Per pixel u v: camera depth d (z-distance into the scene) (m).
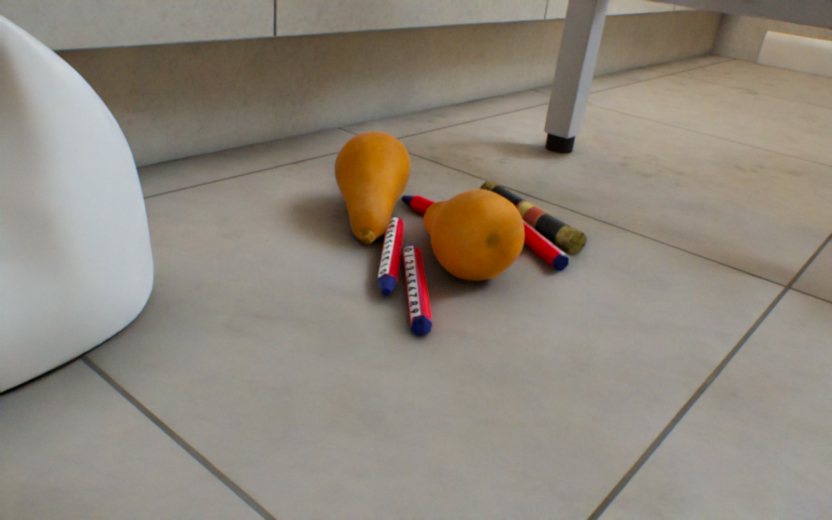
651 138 0.945
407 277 0.487
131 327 0.417
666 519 0.319
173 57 0.643
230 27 0.608
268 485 0.314
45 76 0.324
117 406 0.352
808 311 0.523
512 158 0.800
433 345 0.431
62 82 0.330
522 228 0.496
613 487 0.335
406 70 0.901
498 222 0.482
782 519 0.326
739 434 0.381
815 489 0.347
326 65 0.791
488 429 0.364
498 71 1.066
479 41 1.000
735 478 0.349
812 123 1.136
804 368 0.449
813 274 0.586
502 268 0.495
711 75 1.474
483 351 0.431
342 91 0.826
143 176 0.638
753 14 0.661
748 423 0.391
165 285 0.465
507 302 0.490
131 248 0.393
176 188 0.620
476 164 0.767
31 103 0.321
